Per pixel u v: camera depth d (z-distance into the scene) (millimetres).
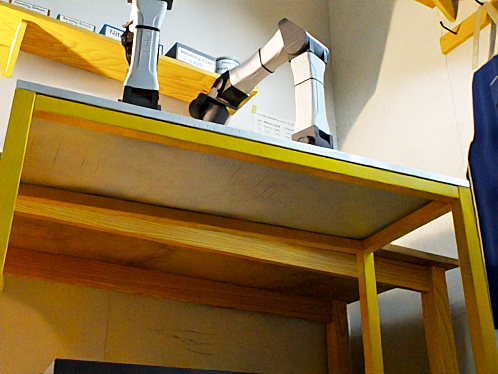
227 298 1934
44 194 1172
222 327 1954
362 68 2509
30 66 1963
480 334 1039
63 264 1713
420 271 1761
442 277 1775
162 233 1388
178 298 1850
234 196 1215
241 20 2532
